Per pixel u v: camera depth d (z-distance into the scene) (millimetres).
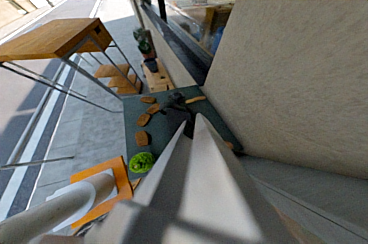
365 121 84
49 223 163
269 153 196
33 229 146
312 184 106
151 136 294
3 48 528
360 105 83
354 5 71
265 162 192
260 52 141
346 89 87
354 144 94
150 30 1243
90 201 226
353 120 90
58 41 561
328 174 115
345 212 71
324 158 119
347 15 74
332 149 110
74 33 627
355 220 65
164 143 281
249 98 190
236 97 224
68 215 190
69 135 1231
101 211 267
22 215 151
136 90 1473
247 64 167
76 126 1299
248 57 161
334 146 107
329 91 96
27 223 145
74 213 204
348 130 94
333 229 75
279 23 111
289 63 116
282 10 105
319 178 112
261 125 188
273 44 123
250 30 142
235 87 215
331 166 116
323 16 84
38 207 169
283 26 109
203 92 393
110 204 275
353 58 79
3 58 499
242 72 183
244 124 233
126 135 298
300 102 120
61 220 180
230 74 214
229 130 298
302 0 91
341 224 69
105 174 303
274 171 151
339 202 80
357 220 65
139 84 1643
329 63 90
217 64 243
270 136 178
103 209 269
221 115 324
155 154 265
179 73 655
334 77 90
